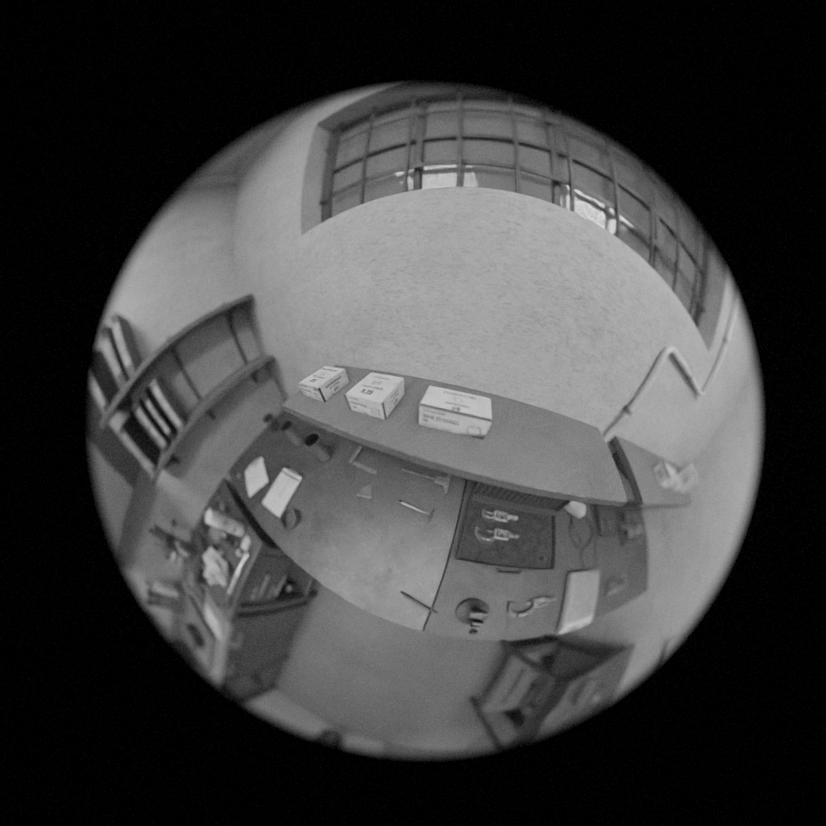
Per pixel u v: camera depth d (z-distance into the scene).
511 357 0.295
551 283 0.165
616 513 0.375
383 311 0.311
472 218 0.129
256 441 0.668
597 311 0.150
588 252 0.084
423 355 0.365
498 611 0.249
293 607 0.377
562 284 0.156
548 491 0.192
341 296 0.302
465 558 0.391
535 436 0.273
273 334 0.462
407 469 0.641
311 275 0.264
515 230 0.122
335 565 0.349
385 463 0.656
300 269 0.249
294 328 0.412
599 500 0.166
